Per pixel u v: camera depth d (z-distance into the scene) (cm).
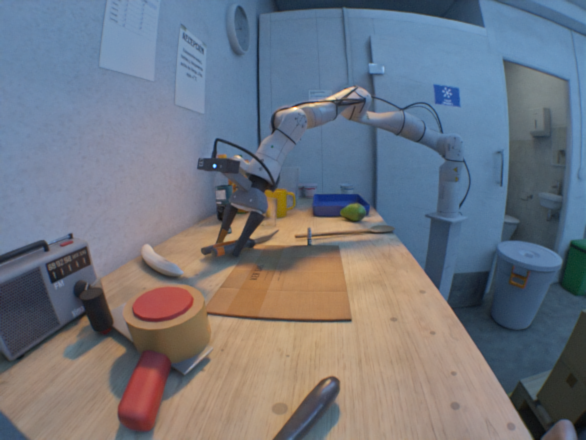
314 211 91.6
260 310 34.6
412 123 79.0
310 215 94.2
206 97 89.4
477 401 15.6
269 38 145.9
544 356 92.4
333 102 67.6
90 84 35.9
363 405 18.5
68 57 28.6
